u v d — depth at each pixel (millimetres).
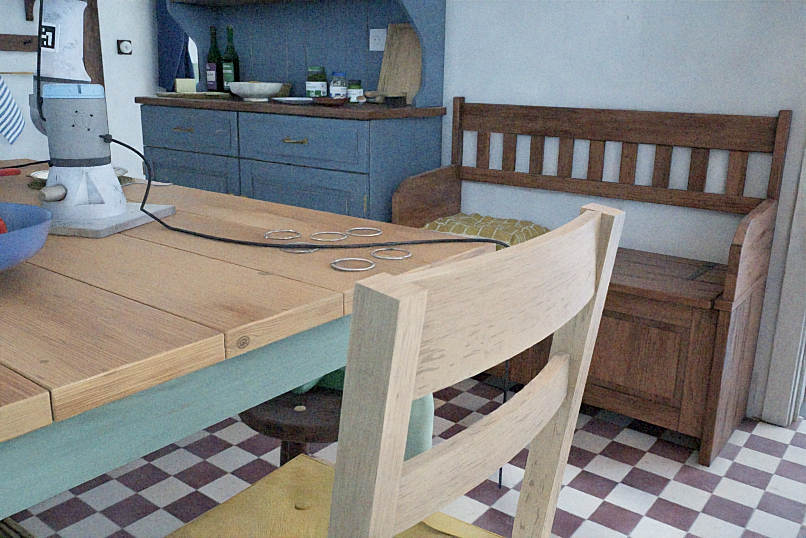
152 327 710
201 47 3288
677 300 1851
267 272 912
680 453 1978
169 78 4633
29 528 1609
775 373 2121
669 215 2239
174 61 4611
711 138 2095
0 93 3858
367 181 2410
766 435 2086
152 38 4613
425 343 458
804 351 2117
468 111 2583
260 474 1840
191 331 701
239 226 1171
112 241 1056
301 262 959
